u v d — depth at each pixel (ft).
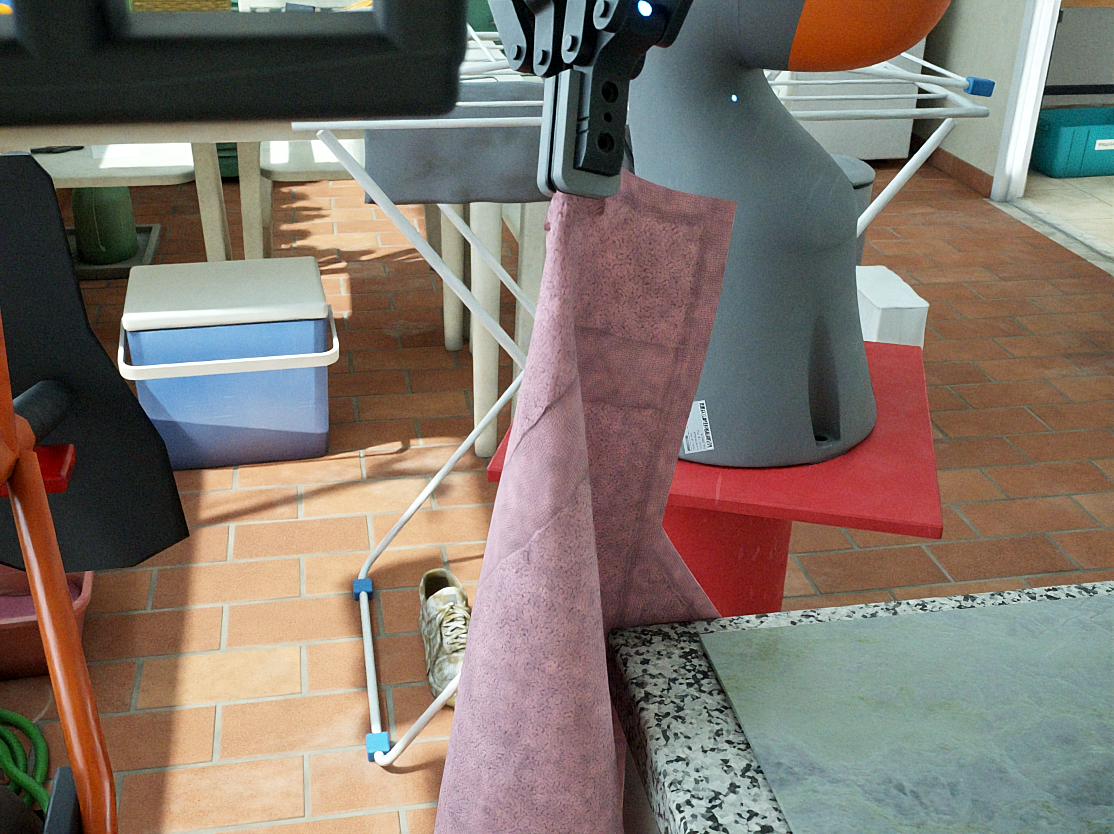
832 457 3.144
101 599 6.814
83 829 1.757
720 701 1.603
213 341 7.739
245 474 8.088
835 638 1.712
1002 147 13.867
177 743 5.807
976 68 14.313
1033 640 1.719
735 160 2.932
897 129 14.954
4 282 2.388
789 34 2.772
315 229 12.604
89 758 1.793
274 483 7.993
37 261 2.383
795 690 1.609
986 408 9.262
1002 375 9.788
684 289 1.427
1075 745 1.529
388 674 6.297
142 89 0.448
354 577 7.063
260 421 8.069
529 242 7.800
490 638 1.482
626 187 1.355
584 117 1.278
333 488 7.954
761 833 1.400
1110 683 1.639
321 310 7.809
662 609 1.750
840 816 1.412
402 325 10.402
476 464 8.284
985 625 1.747
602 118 1.280
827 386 3.146
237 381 7.901
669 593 1.733
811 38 2.771
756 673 1.639
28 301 2.413
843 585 7.112
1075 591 1.848
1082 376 9.822
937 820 1.410
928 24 2.787
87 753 1.794
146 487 2.630
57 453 2.285
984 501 8.024
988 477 8.312
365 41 0.459
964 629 1.738
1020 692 1.617
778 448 3.078
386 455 8.366
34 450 2.294
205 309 7.659
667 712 1.581
